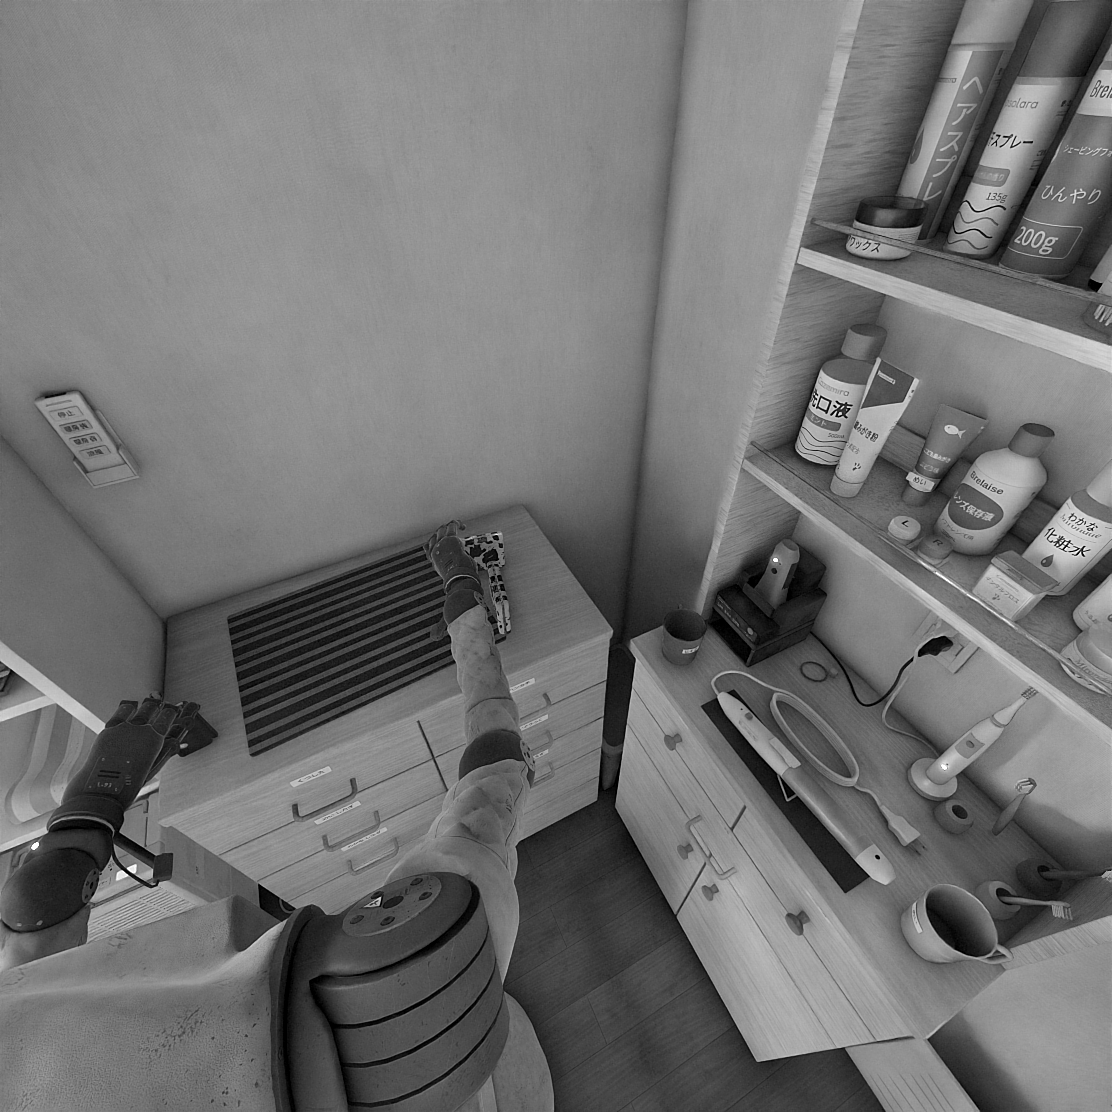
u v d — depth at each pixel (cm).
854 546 65.7
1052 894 71.5
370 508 114.9
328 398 96.4
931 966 66.3
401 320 93.5
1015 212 51.4
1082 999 78.1
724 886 104.3
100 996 26.7
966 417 61.5
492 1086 110.3
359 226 82.2
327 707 92.9
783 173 77.9
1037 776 73.2
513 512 130.7
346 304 88.1
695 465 121.2
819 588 94.0
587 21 78.8
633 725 121.8
